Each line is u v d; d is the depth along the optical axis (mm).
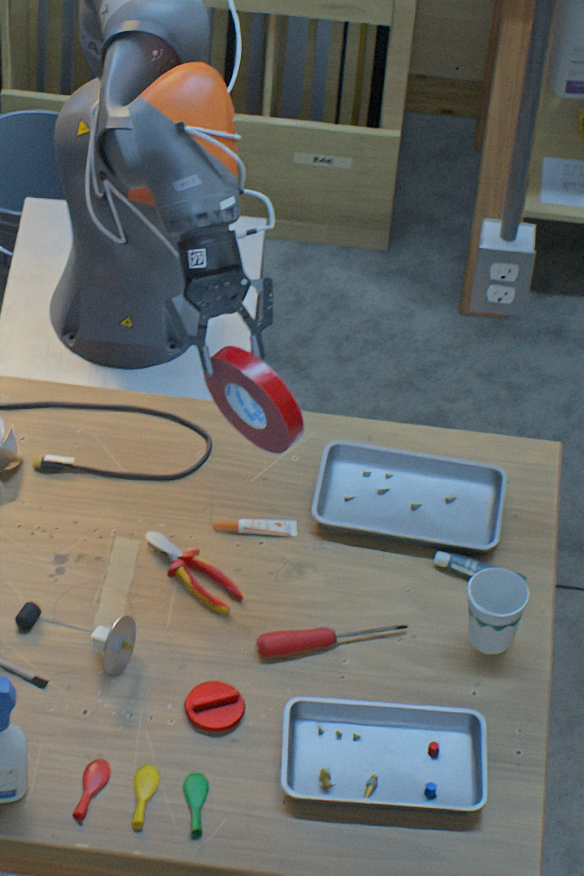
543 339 4926
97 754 3223
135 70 3257
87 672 3312
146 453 3575
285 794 3183
